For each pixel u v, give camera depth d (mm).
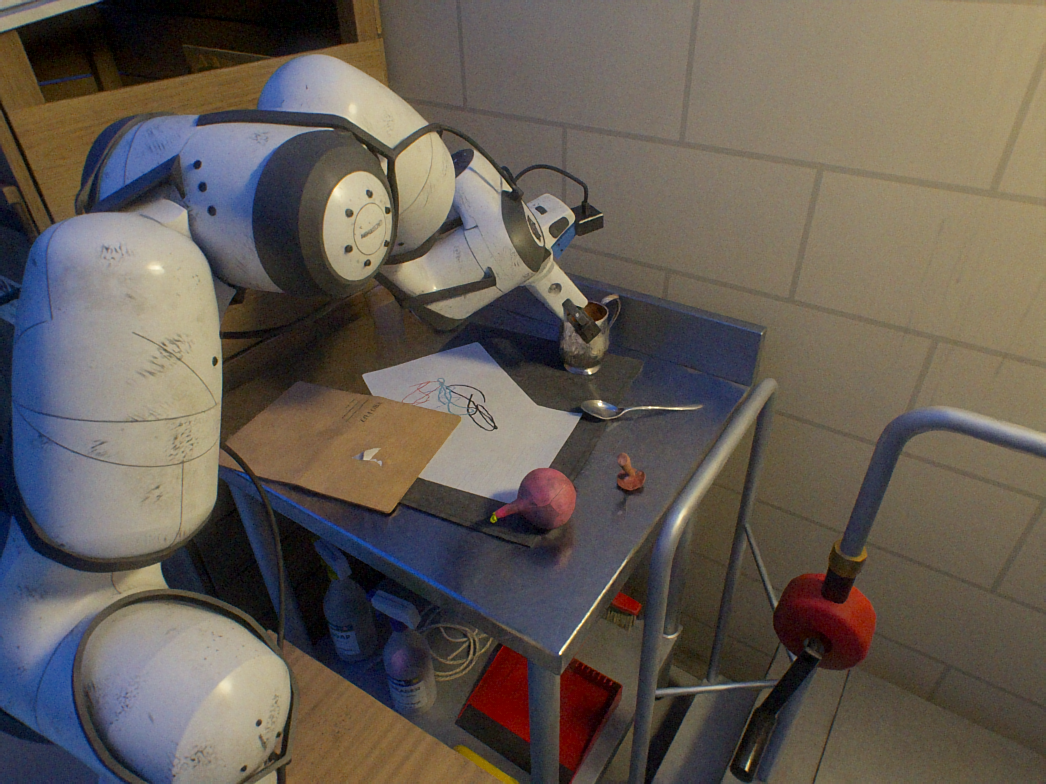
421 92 1233
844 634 833
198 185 409
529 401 1061
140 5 1500
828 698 1227
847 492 1156
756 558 1140
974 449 1001
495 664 1376
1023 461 970
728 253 1061
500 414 1033
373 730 774
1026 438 625
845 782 1103
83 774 1474
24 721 438
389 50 1226
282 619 661
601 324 1071
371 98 499
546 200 940
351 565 1601
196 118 441
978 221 856
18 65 780
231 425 1026
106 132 455
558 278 953
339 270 424
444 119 1235
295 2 1252
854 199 922
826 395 1088
